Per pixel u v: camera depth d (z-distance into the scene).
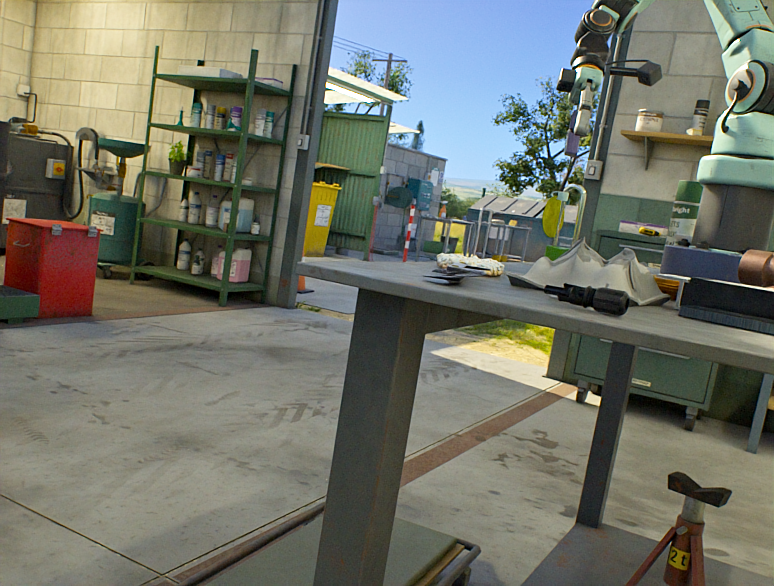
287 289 5.377
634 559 1.550
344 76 8.948
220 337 4.102
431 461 2.582
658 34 3.892
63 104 6.436
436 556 1.678
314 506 2.076
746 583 1.513
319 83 5.169
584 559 1.516
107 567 1.611
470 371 4.153
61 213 6.344
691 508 1.161
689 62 3.826
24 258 3.941
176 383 3.088
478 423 3.138
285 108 5.293
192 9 5.680
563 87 1.028
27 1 6.465
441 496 2.281
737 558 2.136
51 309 3.966
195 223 5.613
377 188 10.356
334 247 11.789
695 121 3.721
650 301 0.687
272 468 2.310
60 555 1.632
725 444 3.373
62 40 6.403
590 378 3.691
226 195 5.608
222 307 5.063
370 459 0.658
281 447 2.508
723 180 1.030
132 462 2.201
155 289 5.417
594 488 1.681
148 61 5.928
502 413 3.355
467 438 2.906
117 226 5.569
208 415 2.734
